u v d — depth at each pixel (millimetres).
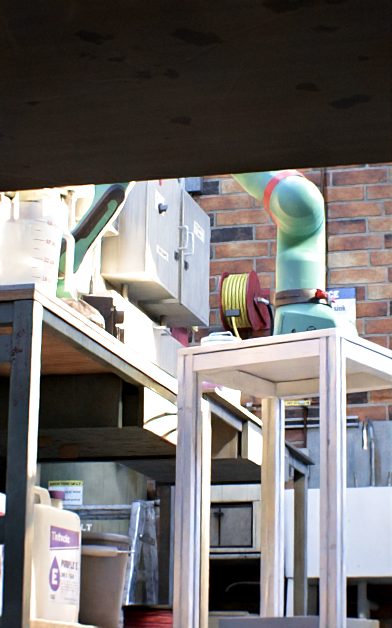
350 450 6331
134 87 319
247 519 5905
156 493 6523
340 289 6517
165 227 4614
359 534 5647
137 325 4430
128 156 361
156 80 315
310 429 6400
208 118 336
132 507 5408
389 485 6196
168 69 309
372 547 5624
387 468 6270
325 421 3042
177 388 3267
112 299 3230
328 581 2967
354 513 5667
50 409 3251
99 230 3483
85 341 2892
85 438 3402
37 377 2628
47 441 3383
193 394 3247
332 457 3015
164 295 4667
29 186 383
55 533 2939
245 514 5912
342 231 6582
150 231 4460
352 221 6581
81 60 305
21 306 2637
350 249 6552
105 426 3207
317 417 6389
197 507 3205
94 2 279
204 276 5026
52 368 3202
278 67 307
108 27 290
